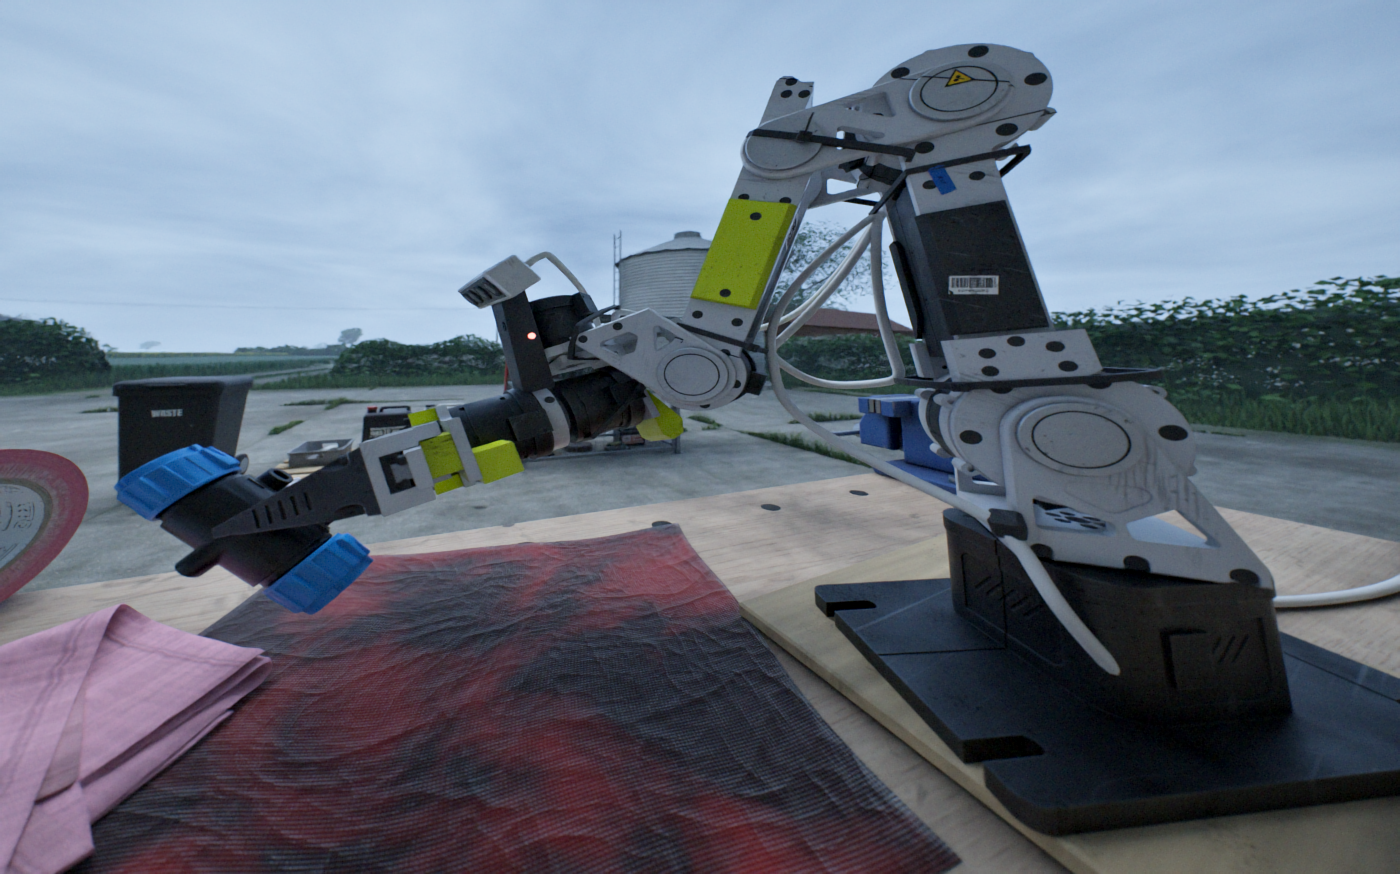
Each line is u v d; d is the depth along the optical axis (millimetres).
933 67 224
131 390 2358
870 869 127
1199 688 163
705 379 242
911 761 162
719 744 168
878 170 259
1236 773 141
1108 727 159
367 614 252
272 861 129
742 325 248
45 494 280
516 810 144
